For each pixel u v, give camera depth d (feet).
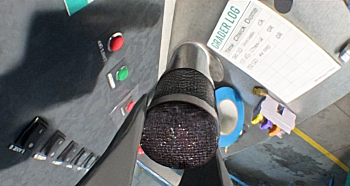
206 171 0.372
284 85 1.069
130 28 0.886
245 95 1.415
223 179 0.336
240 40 1.053
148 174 19.743
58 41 0.550
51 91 0.644
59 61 0.604
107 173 0.214
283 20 0.796
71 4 0.501
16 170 0.631
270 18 0.835
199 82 0.416
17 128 0.555
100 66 0.854
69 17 0.534
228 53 1.186
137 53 1.108
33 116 0.613
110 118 1.309
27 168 0.705
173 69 0.461
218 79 1.388
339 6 0.574
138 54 1.127
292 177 7.873
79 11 0.555
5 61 0.400
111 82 1.025
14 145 0.568
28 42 0.445
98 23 0.673
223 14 0.994
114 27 0.768
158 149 0.336
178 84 0.386
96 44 0.731
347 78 0.755
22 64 0.463
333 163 5.224
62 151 0.939
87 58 0.737
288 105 1.192
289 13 0.772
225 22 1.026
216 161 0.364
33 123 0.613
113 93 1.134
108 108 1.189
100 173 0.208
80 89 0.811
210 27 1.154
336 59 0.745
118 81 1.094
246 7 0.876
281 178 8.680
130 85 1.293
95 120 1.117
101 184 0.200
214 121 0.330
